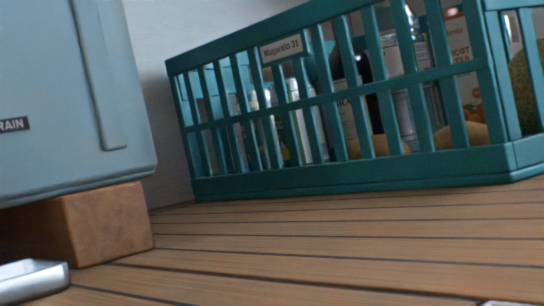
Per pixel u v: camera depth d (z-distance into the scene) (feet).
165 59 4.106
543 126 2.373
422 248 1.549
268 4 4.526
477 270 1.270
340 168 2.884
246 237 2.220
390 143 2.647
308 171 3.050
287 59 3.017
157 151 4.035
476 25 2.251
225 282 1.592
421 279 1.283
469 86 3.422
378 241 1.730
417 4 4.379
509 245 1.417
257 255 1.860
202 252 2.089
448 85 2.384
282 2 4.586
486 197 2.093
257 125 3.723
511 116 2.288
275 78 3.113
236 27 4.383
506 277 1.187
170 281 1.731
